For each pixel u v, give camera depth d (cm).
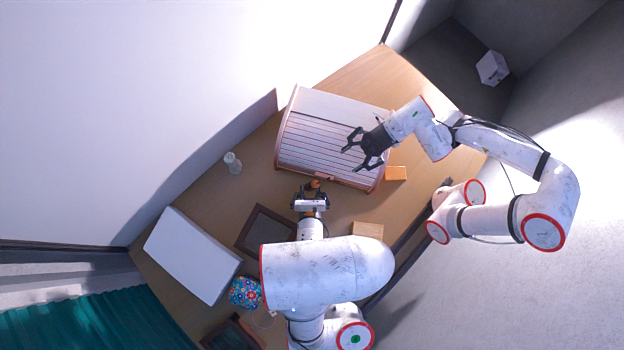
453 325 74.0
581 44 101.6
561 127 88.6
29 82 19.6
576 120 76.9
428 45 218.2
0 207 24.0
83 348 44.0
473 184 75.0
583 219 47.5
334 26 78.6
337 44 91.7
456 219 65.9
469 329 64.6
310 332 47.6
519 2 155.8
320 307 37.2
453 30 233.2
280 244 38.6
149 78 42.0
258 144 100.0
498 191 121.7
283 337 80.1
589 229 43.0
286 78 87.0
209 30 44.6
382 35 114.6
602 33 78.4
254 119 94.4
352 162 85.4
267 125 102.6
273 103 95.5
